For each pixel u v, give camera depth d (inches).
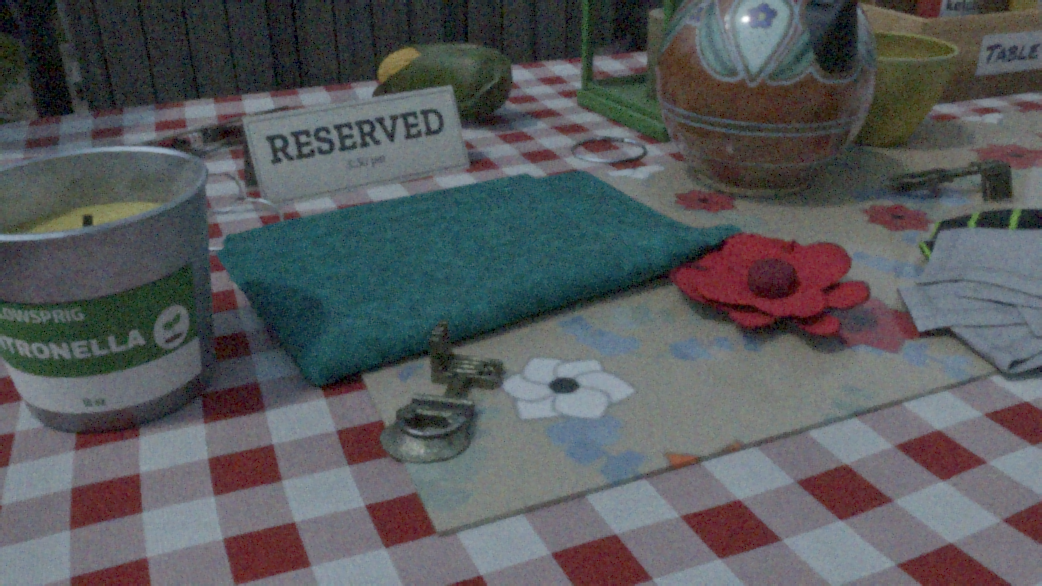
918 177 22.84
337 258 18.82
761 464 13.68
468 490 13.04
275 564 11.90
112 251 13.04
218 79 101.11
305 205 23.35
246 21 99.71
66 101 42.30
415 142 25.01
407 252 19.08
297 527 12.54
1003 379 15.68
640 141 27.81
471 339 16.90
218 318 17.97
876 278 19.00
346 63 105.93
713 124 21.65
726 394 15.17
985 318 16.66
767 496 13.02
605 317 17.60
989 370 15.74
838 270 17.73
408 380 15.66
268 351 16.81
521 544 12.20
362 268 18.39
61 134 29.09
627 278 18.16
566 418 14.61
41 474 13.60
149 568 11.83
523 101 32.00
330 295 17.36
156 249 13.54
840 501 12.90
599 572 11.72
